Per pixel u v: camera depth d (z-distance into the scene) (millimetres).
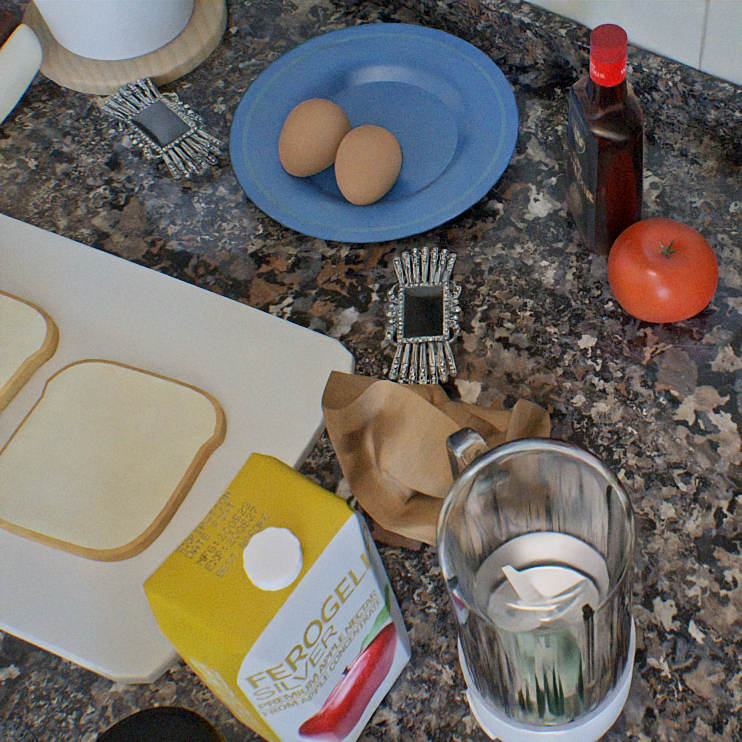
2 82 831
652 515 677
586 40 838
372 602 525
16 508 666
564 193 810
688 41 806
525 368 733
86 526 658
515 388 725
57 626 641
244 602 462
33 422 695
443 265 763
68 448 685
